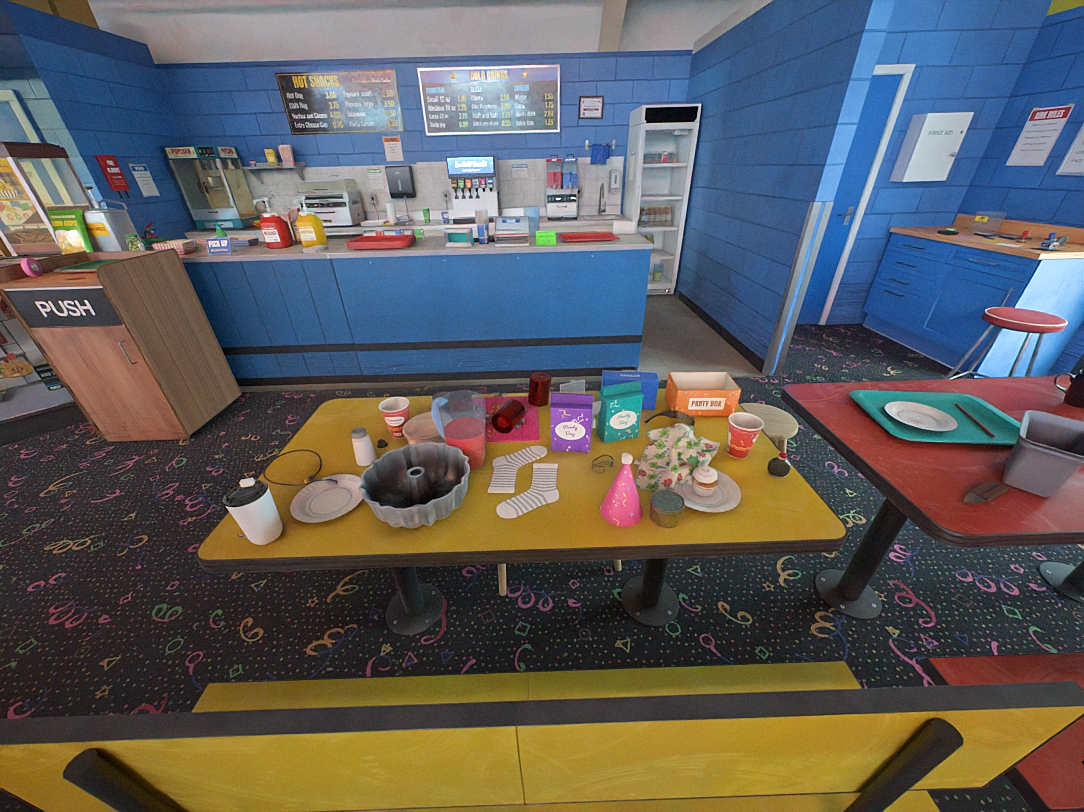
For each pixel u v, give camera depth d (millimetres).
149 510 2128
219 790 618
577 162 4982
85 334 2277
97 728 537
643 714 536
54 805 635
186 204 4785
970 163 3502
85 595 1705
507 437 1293
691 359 3570
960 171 3531
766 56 3106
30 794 611
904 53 3116
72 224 2674
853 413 1372
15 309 2199
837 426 1308
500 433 1313
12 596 1710
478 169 4543
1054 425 1077
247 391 3254
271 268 2808
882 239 3804
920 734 553
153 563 1837
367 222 4802
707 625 1531
